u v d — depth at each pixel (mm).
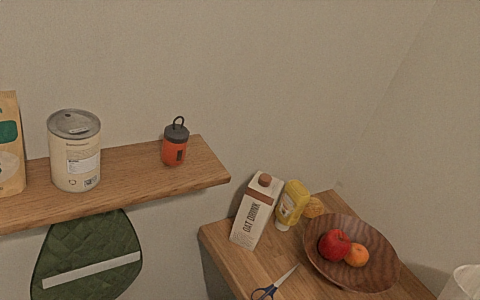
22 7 535
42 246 802
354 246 1073
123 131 749
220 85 788
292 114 959
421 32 976
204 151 808
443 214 1022
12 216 603
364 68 975
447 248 1033
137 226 960
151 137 792
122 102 705
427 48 972
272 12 732
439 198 1022
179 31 667
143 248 1033
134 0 597
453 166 976
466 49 901
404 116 1056
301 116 982
